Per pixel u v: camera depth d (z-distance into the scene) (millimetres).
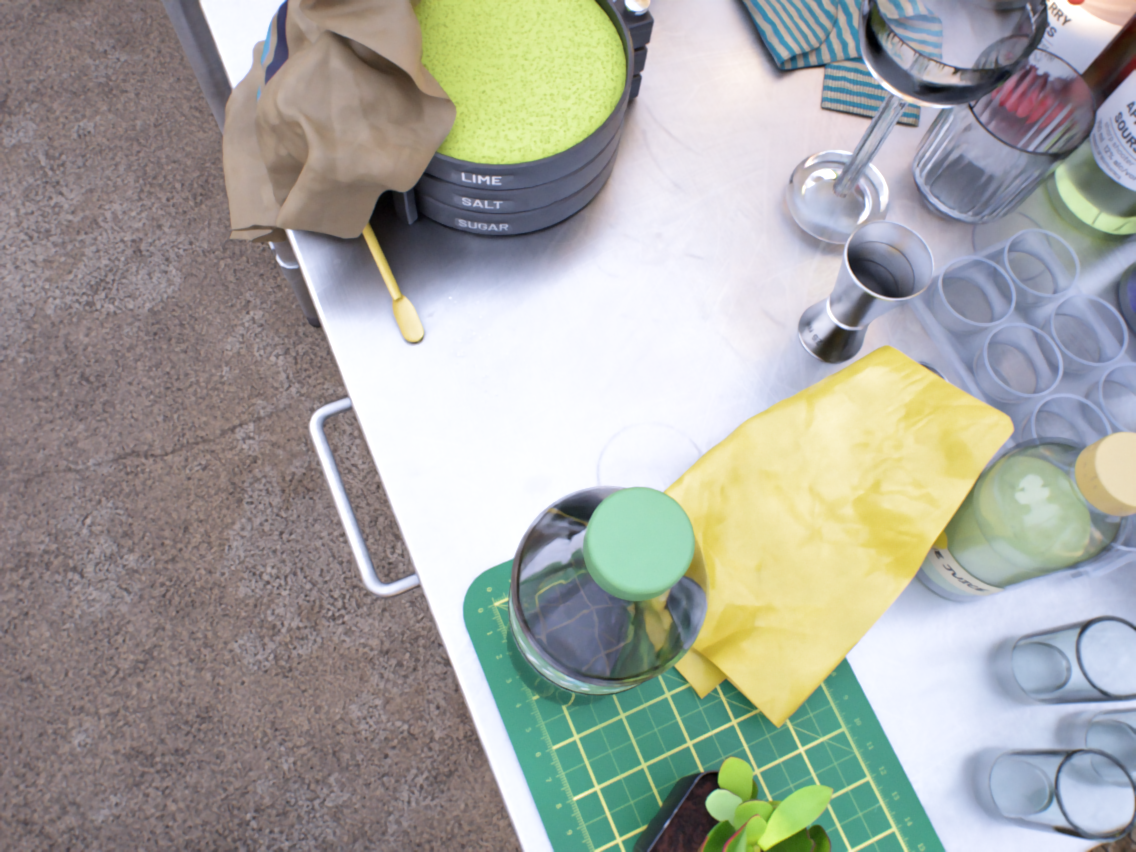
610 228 557
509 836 1236
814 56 611
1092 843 455
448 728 1278
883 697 472
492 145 499
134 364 1430
